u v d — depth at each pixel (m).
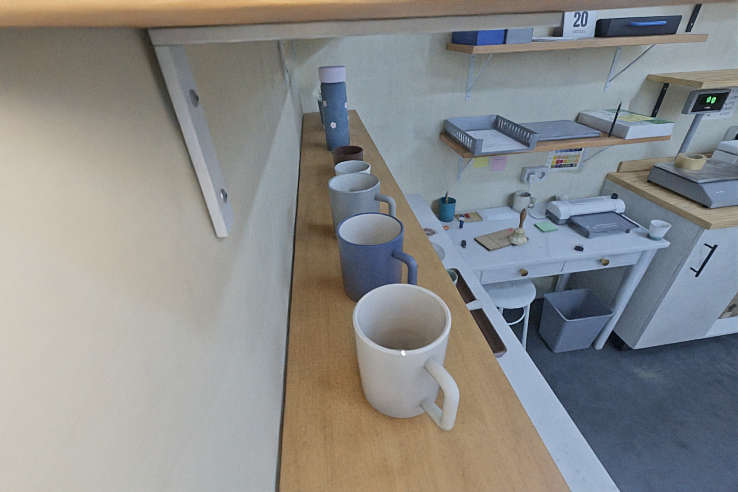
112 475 0.093
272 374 0.300
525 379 0.809
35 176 0.079
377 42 1.331
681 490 1.340
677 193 1.586
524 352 0.874
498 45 1.157
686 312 1.687
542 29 1.396
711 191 1.442
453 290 0.442
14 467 0.067
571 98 1.574
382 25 0.144
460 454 0.275
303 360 0.358
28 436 0.070
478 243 1.545
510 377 0.815
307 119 1.302
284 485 0.260
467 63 1.423
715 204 1.425
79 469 0.082
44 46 0.086
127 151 0.117
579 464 0.651
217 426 0.167
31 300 0.074
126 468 0.099
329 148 0.956
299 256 0.522
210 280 0.180
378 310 0.321
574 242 1.523
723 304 1.699
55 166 0.085
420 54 1.378
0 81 0.073
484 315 0.951
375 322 0.326
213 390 0.167
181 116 0.152
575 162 1.763
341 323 0.401
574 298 1.949
